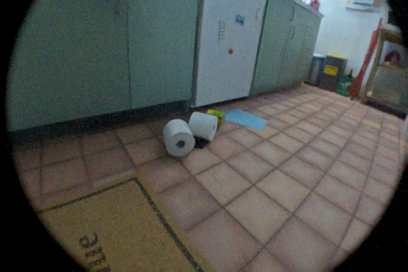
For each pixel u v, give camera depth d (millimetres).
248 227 480
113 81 785
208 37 1019
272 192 611
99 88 756
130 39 771
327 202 576
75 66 665
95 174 593
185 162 716
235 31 1138
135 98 881
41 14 525
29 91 580
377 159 842
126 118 958
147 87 903
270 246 430
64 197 482
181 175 647
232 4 1046
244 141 910
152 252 385
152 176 626
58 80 640
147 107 1018
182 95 1063
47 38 568
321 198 593
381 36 1568
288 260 394
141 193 544
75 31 624
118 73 788
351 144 978
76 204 465
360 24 2023
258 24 1259
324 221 504
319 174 717
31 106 599
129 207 491
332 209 547
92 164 636
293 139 978
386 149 945
